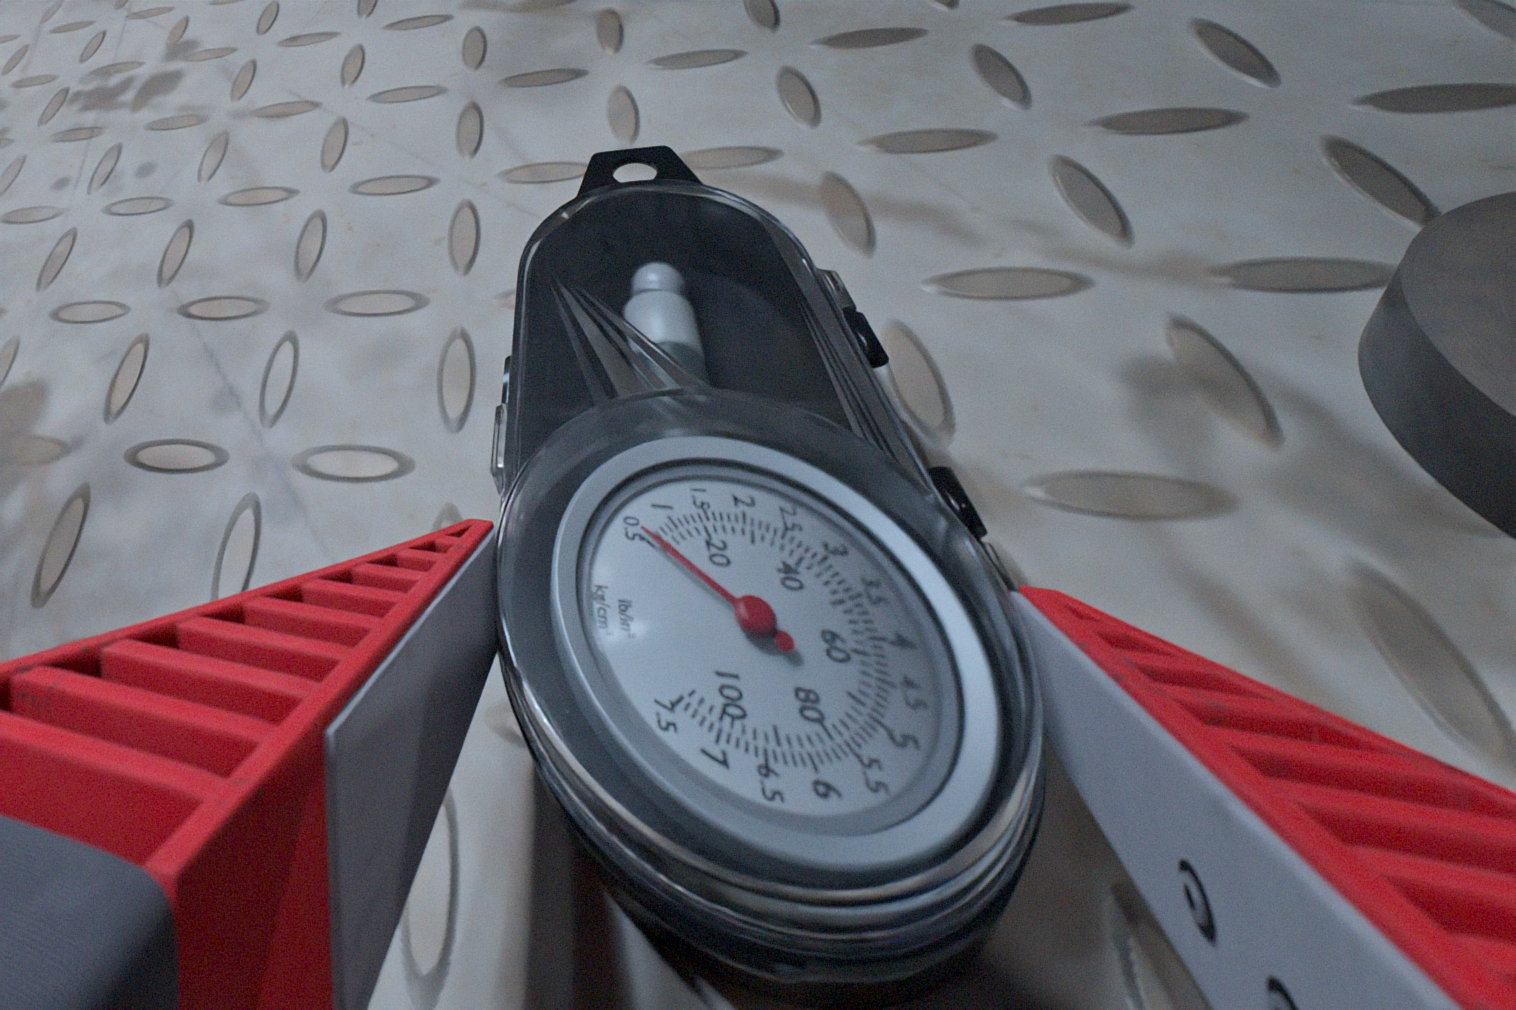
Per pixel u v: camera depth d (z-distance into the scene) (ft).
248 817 0.201
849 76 0.725
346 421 0.618
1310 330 0.470
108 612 0.562
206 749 0.236
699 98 0.762
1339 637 0.373
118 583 0.576
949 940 0.295
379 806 0.263
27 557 0.614
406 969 0.386
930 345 0.529
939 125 0.656
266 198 0.845
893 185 0.627
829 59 0.748
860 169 0.648
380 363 0.648
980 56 0.697
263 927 0.202
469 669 0.366
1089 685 0.284
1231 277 0.504
